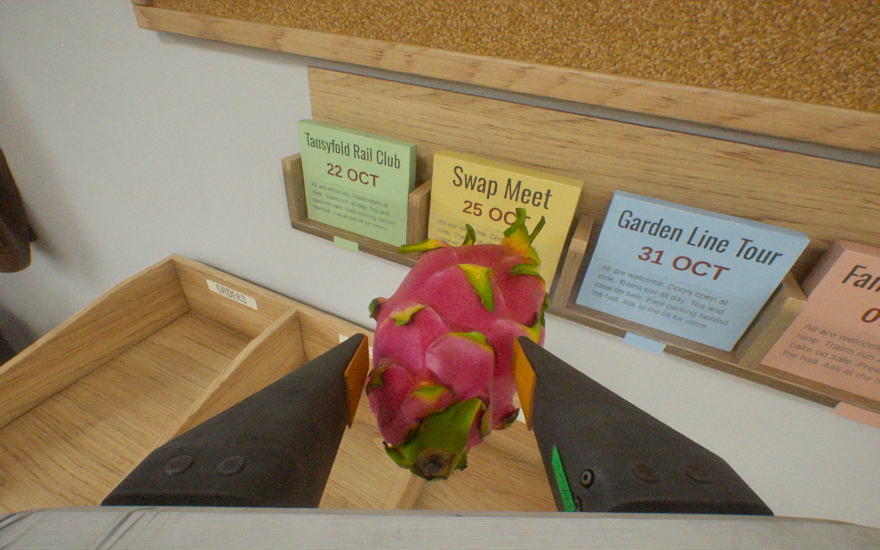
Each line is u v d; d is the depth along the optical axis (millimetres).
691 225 279
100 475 449
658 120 295
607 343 412
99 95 551
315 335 563
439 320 140
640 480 70
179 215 618
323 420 94
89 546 51
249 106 450
